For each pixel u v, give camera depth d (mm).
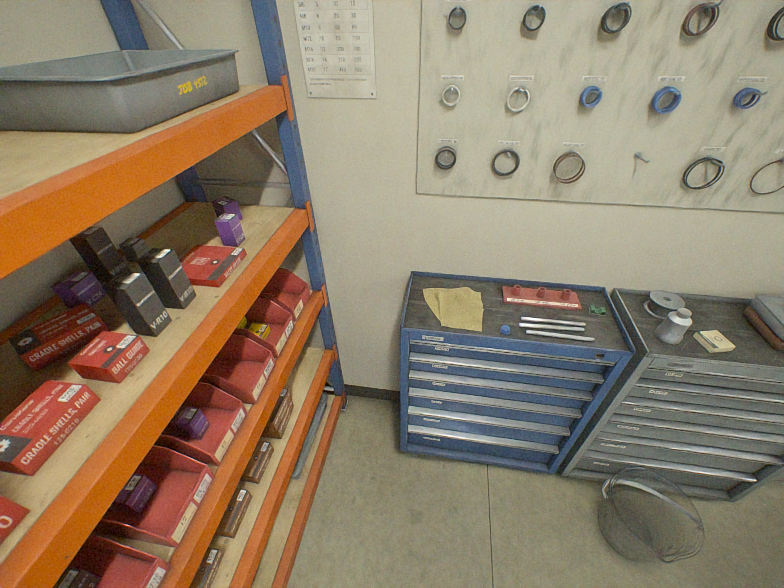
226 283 852
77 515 477
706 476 1459
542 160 1032
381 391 1955
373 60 945
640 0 782
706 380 1109
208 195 1314
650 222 1108
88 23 869
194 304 793
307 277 1500
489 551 1443
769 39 788
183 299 774
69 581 641
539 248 1230
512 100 946
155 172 552
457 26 864
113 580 693
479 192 1125
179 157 598
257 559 1038
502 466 1630
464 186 1121
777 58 806
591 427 1340
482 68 911
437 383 1349
